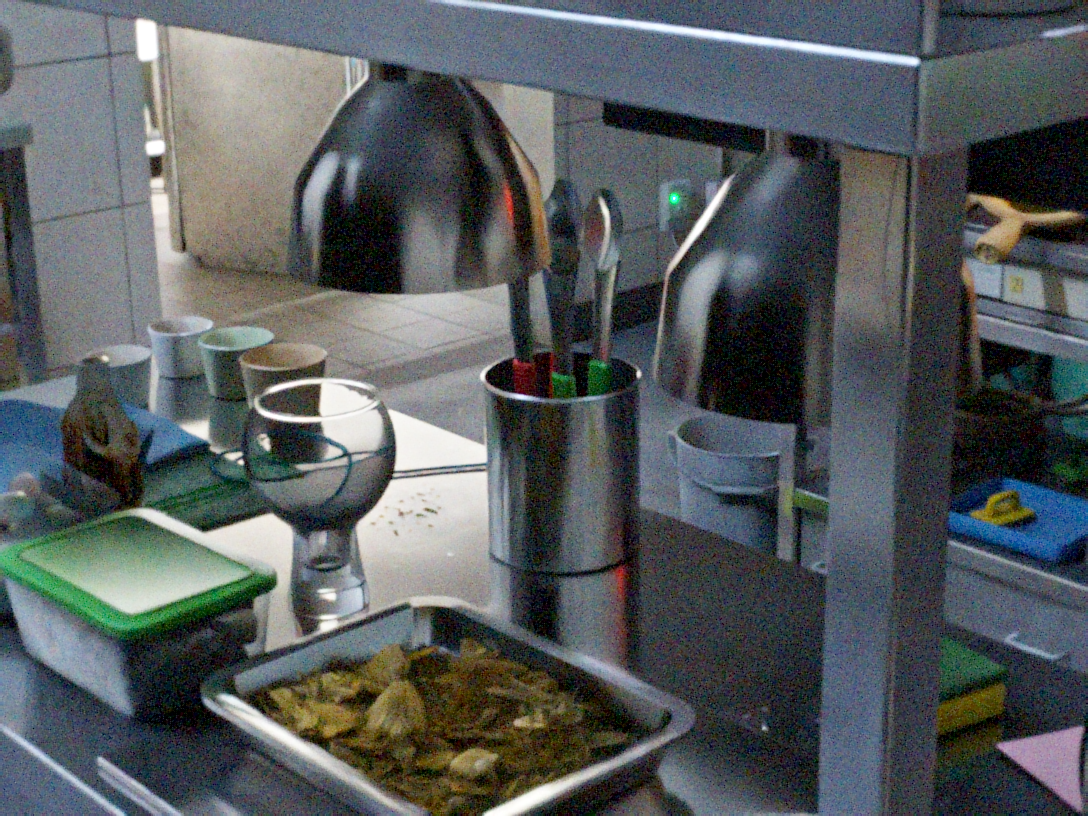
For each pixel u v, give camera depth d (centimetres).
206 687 116.2
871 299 61.5
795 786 111.0
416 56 74.8
